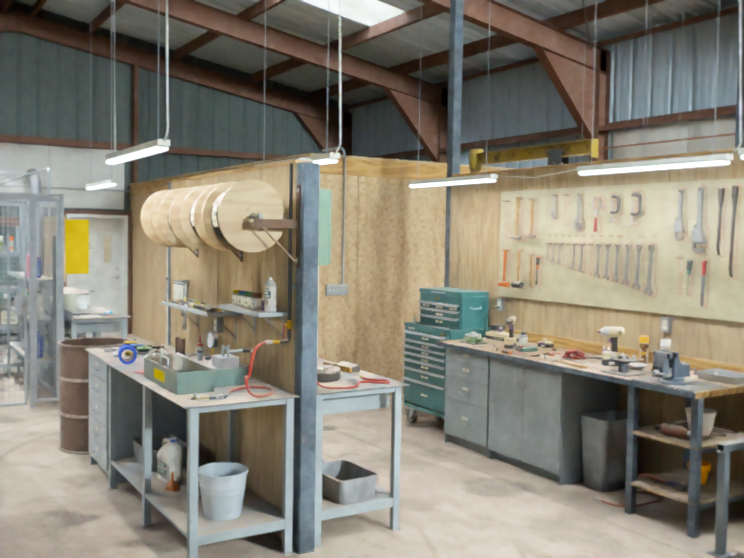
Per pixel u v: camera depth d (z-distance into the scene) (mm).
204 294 5819
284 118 15919
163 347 6100
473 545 4751
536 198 6959
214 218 4532
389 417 8075
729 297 5407
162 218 5293
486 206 7555
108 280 14293
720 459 4639
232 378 4797
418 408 7650
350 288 8836
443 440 7196
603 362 5782
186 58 14836
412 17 10902
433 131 13667
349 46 12249
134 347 6077
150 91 14514
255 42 11831
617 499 5638
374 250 8974
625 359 5414
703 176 5588
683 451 5651
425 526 5050
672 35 9959
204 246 4994
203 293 5836
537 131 11965
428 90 13573
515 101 12367
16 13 13204
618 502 5574
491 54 12226
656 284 5907
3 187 13253
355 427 7630
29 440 6961
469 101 13335
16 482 5795
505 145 12596
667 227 5821
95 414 6040
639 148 10312
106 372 5745
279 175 4736
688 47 9746
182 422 6040
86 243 8451
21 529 4886
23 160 13408
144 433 4951
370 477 4910
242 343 5234
